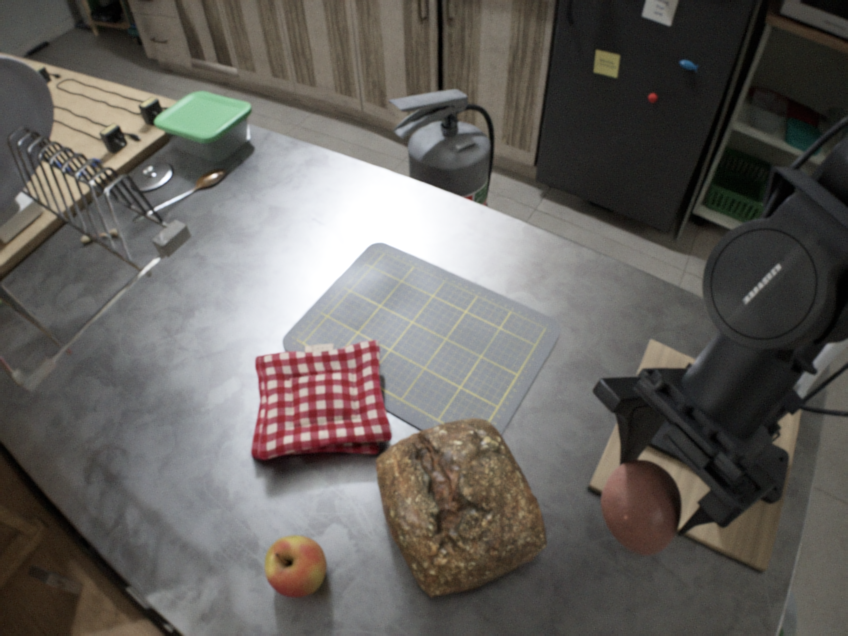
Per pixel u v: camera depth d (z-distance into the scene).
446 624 0.468
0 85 0.423
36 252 0.802
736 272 0.214
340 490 0.555
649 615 0.460
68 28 3.596
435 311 0.693
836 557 1.151
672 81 1.398
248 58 2.374
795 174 0.243
